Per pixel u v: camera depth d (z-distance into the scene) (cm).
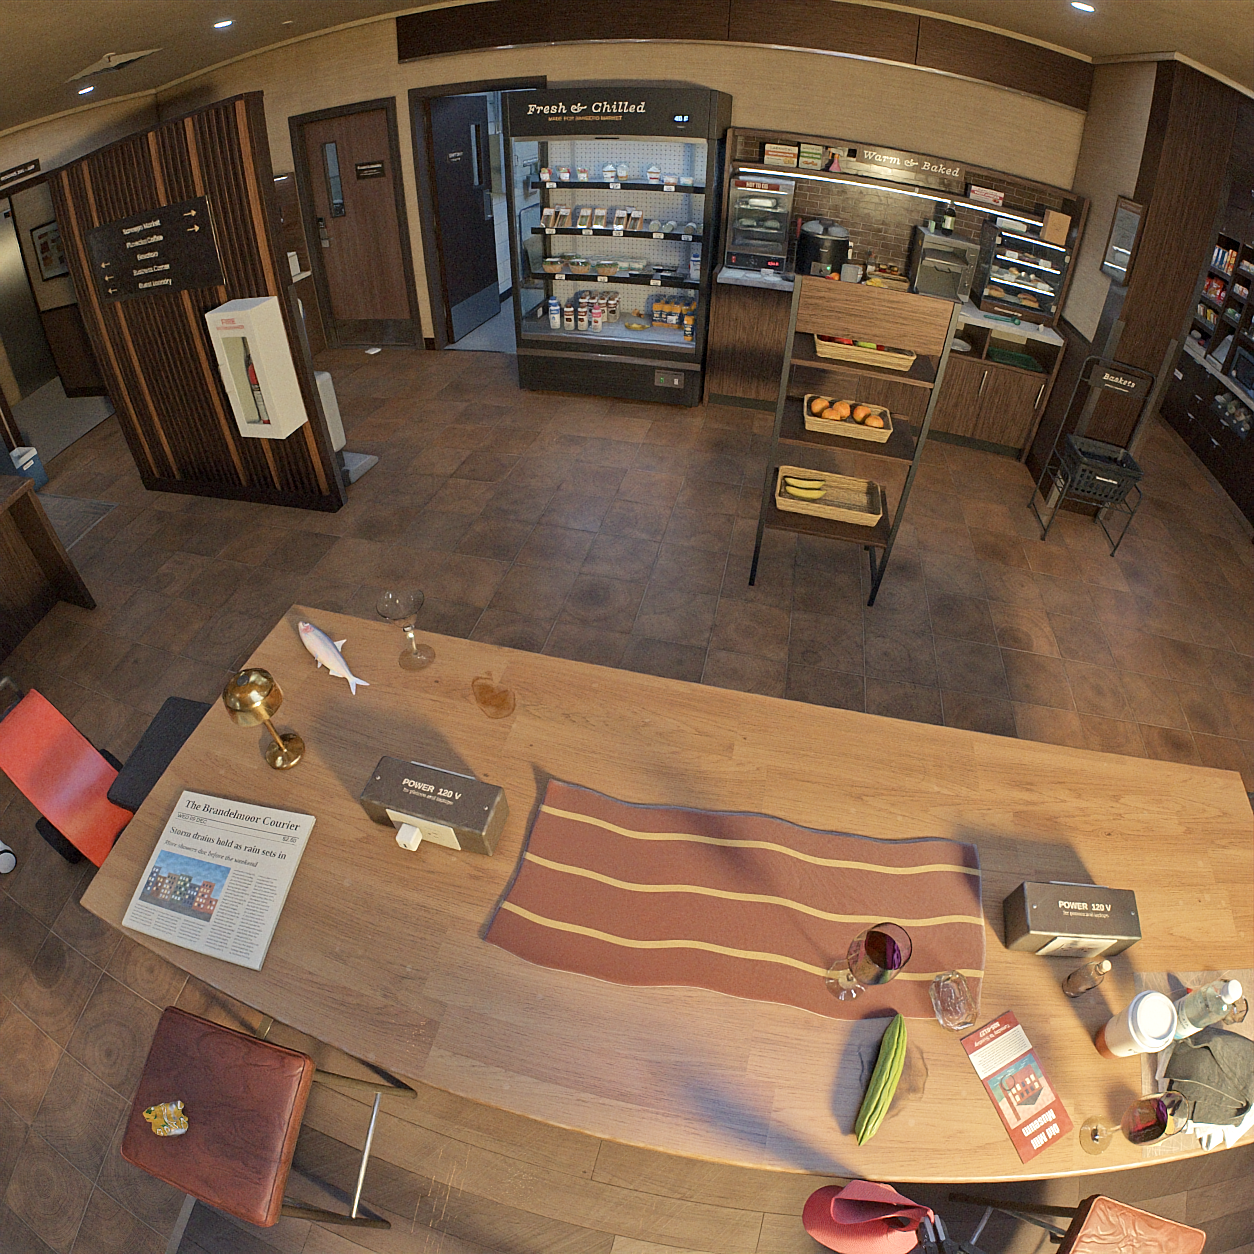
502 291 599.0
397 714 116.7
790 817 102.8
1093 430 309.9
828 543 312.4
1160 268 239.1
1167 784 103.9
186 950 80.2
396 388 446.8
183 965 78.4
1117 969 78.9
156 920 82.1
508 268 599.1
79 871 171.1
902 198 348.9
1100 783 105.3
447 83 353.0
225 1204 68.9
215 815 97.4
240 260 234.7
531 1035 77.1
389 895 91.0
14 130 246.8
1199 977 74.8
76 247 237.5
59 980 141.5
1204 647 262.5
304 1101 89.6
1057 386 342.2
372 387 450.1
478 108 434.2
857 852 97.5
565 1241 113.0
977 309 351.5
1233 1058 56.8
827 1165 63.8
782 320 370.2
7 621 240.3
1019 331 330.4
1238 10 85.7
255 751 108.8
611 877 94.8
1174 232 223.8
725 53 312.7
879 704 238.4
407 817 93.4
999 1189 114.6
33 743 125.3
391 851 96.5
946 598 284.4
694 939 87.7
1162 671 250.6
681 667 251.3
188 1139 75.8
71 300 417.4
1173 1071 61.7
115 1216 92.7
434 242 449.5
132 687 234.0
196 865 90.2
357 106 369.1
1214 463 386.5
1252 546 336.5
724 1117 69.3
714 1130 68.1
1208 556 322.7
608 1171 126.9
